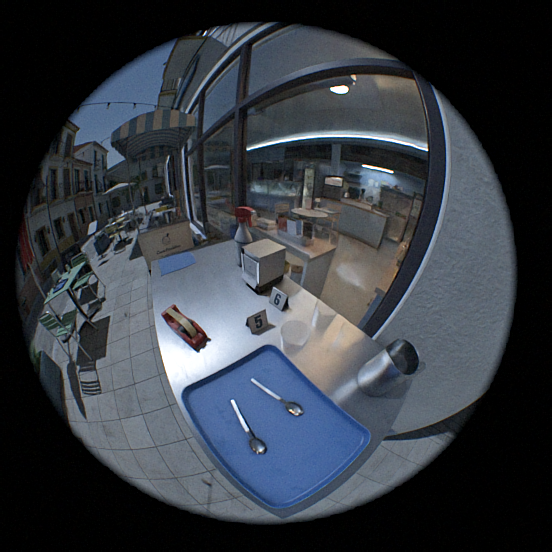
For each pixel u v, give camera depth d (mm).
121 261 2468
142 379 824
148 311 1486
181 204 2641
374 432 149
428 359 215
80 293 1456
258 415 217
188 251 830
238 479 82
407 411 244
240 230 607
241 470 105
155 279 600
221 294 546
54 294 470
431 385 184
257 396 252
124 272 2124
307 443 158
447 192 122
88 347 803
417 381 237
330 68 134
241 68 328
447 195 123
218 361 336
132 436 334
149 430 466
